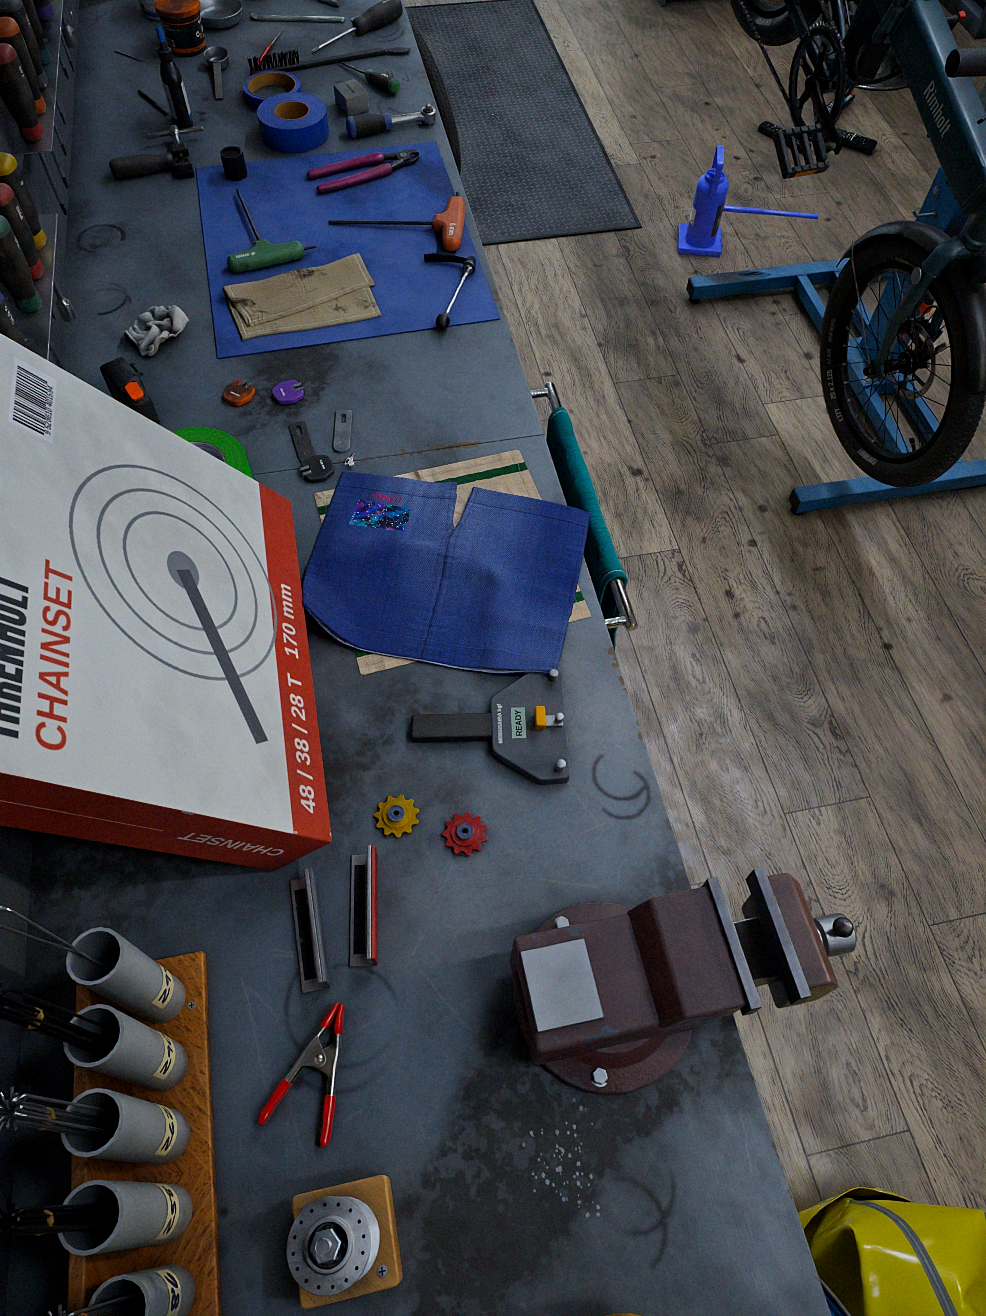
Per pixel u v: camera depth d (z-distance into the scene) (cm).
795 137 183.0
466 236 132.2
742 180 300.9
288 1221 68.7
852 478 232.6
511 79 330.4
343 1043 75.3
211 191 136.6
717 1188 70.4
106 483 77.3
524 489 107.2
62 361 117.0
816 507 222.7
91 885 81.7
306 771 81.0
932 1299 114.7
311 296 123.9
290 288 124.5
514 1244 68.2
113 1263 62.5
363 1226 58.3
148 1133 61.5
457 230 129.6
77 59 156.1
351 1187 66.5
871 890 176.6
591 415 242.5
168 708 71.2
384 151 143.1
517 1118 72.7
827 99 328.6
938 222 208.2
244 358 118.0
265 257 126.0
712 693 198.8
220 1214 68.8
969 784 188.7
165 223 132.6
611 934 71.7
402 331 121.1
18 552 66.5
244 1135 71.6
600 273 273.8
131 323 121.1
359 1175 70.4
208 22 160.7
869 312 257.3
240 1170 70.4
